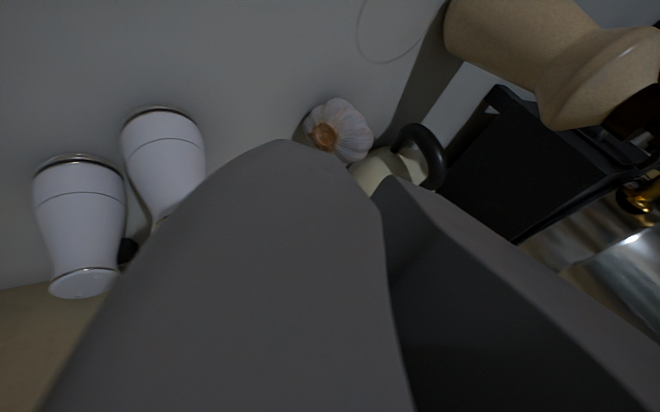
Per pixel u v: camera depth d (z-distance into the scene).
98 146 0.206
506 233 0.366
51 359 0.258
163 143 0.181
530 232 0.353
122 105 0.191
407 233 0.053
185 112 0.209
